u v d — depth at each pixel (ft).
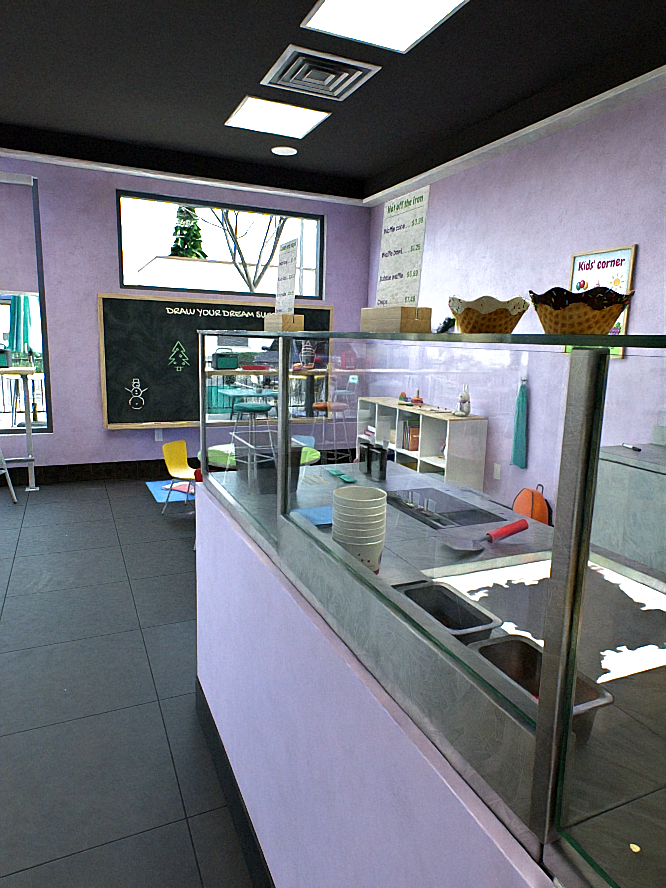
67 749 6.549
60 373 17.271
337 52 10.825
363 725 2.962
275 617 4.219
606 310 2.069
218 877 5.077
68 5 9.621
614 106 11.281
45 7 9.713
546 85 11.983
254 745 4.897
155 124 14.865
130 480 18.236
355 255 20.426
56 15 9.940
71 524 13.994
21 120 14.983
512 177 13.976
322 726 3.475
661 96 10.512
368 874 2.989
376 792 2.863
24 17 10.052
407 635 2.639
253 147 16.393
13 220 16.039
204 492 6.360
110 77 12.234
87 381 17.601
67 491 16.812
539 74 11.504
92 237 17.023
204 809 5.776
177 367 18.525
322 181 18.910
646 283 10.903
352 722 3.082
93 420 17.851
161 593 10.444
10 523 13.956
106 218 17.089
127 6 9.571
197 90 12.706
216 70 11.720
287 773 4.122
